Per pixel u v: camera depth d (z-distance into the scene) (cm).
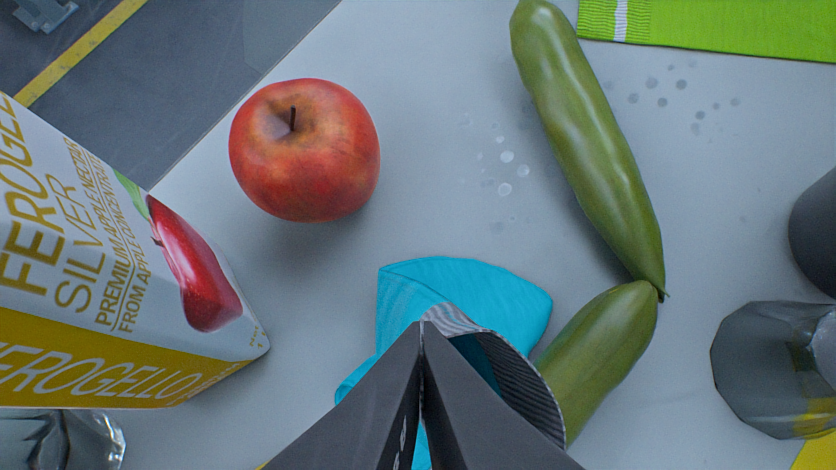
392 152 30.7
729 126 30.4
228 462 26.0
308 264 28.9
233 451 26.2
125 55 130.7
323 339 27.6
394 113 31.5
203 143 31.4
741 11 32.4
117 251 15.2
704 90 31.1
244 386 27.1
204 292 20.2
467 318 13.0
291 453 7.5
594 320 23.6
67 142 16.3
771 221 28.6
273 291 28.5
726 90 31.1
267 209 25.3
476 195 29.7
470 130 31.0
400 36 33.1
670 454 25.3
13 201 11.9
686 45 31.8
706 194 29.2
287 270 28.8
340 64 32.7
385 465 7.9
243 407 26.8
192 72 128.5
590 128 26.6
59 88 128.6
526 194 29.6
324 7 132.6
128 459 26.2
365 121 25.0
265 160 23.4
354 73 32.4
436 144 30.8
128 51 131.1
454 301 26.7
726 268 27.9
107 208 16.4
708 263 28.0
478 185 29.9
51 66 130.5
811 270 26.5
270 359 27.4
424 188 30.0
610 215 26.3
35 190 13.0
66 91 128.3
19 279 11.9
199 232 24.4
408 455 10.2
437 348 10.9
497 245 28.8
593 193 26.7
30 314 12.5
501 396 15.3
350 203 25.8
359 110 24.9
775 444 25.3
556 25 27.7
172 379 21.0
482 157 30.4
